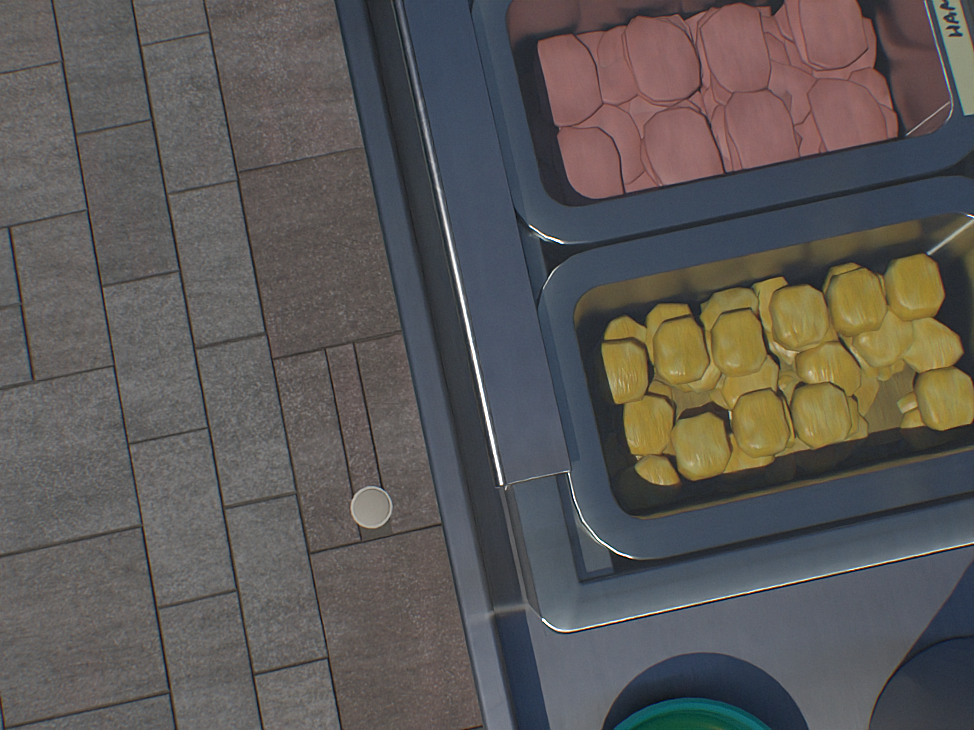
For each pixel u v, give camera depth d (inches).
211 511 58.02
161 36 61.42
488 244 16.86
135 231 59.96
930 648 21.92
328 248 59.86
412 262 21.50
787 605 22.22
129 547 57.76
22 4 61.62
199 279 59.63
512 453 16.45
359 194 60.27
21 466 58.31
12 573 57.58
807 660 22.08
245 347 59.16
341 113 60.84
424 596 57.49
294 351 59.12
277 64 61.20
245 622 57.44
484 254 16.84
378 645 57.16
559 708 21.95
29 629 57.20
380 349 59.17
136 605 57.37
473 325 16.70
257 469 58.34
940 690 19.65
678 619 22.18
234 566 57.81
